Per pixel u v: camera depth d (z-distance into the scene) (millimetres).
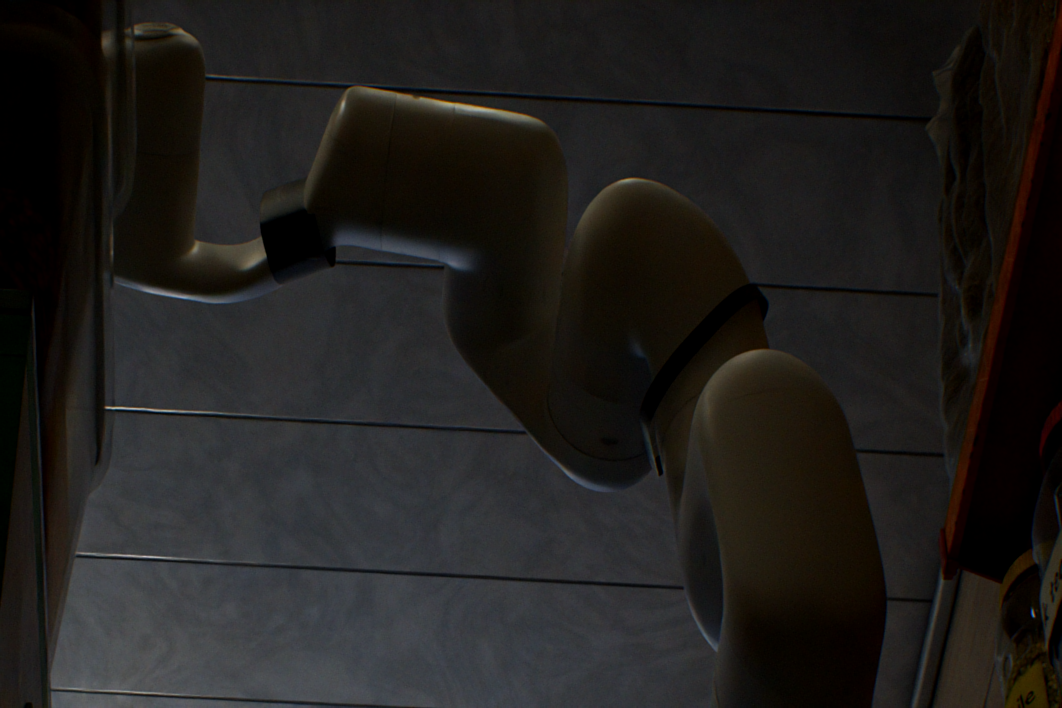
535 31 3799
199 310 4101
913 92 3848
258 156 3933
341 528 4356
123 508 4340
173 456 4273
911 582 4404
